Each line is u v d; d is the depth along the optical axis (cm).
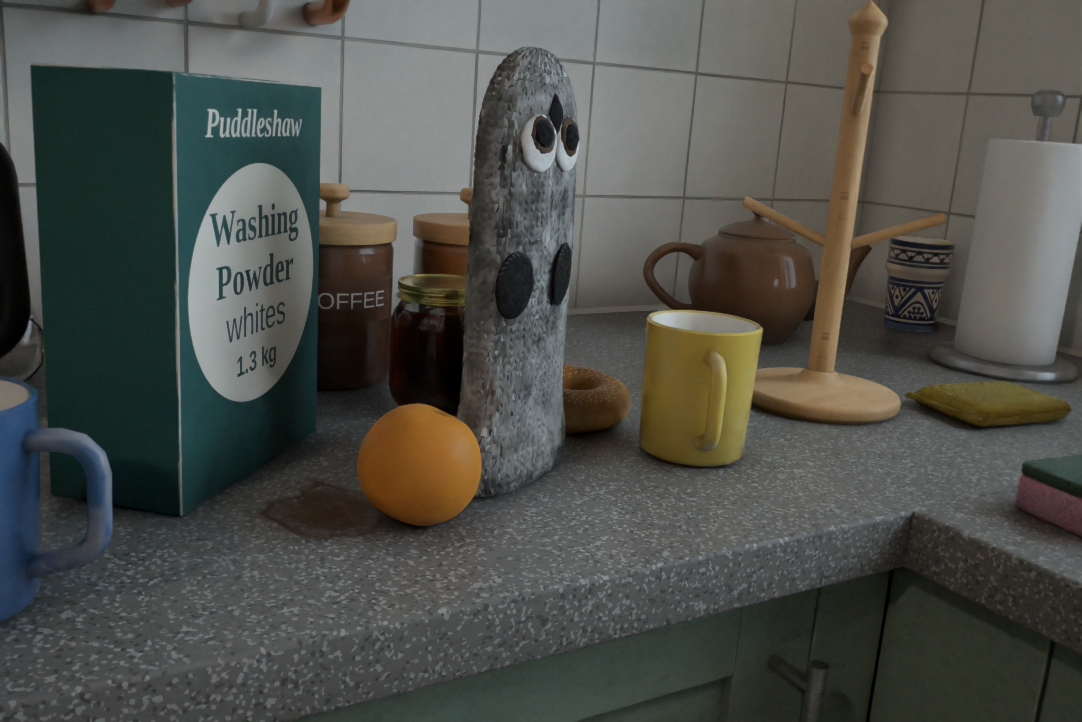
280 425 67.0
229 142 56.7
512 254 59.3
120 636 44.1
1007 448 80.0
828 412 83.0
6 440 42.5
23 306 65.5
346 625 46.3
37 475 45.3
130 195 53.0
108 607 46.4
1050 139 119.1
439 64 106.1
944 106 131.0
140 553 52.0
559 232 63.4
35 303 91.7
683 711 65.0
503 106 57.5
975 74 126.9
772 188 134.0
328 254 80.1
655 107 121.3
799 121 133.6
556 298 63.5
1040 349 104.3
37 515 45.6
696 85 123.7
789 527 61.2
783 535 59.9
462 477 55.5
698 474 69.3
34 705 39.3
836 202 85.0
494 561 53.9
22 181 88.9
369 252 81.6
